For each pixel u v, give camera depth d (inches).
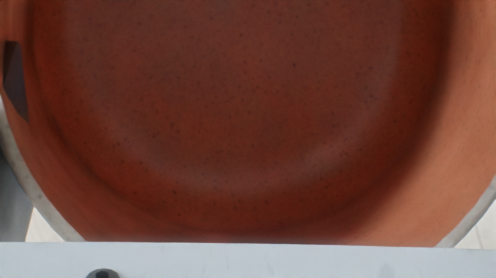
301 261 5.25
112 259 5.25
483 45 8.54
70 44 10.11
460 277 5.19
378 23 10.30
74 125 10.08
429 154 9.14
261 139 10.39
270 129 10.38
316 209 10.22
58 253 5.28
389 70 10.35
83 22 10.12
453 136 8.77
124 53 10.19
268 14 10.22
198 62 10.24
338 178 10.36
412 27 10.24
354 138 10.42
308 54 10.30
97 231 7.81
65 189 8.06
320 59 10.31
